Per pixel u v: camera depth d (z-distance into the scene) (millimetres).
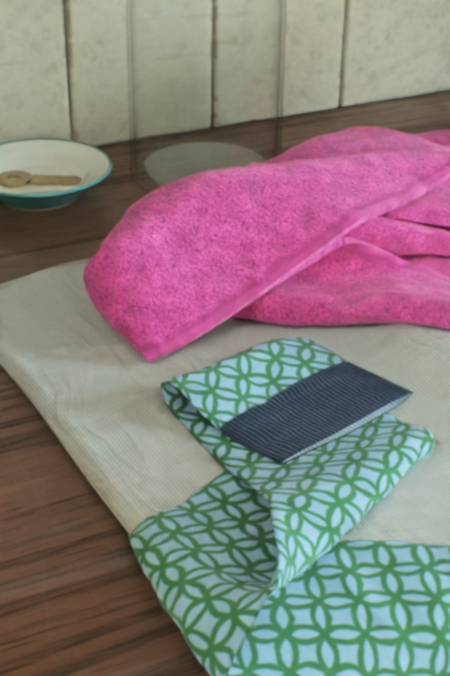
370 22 830
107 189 723
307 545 415
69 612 408
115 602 413
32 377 533
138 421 504
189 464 478
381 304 552
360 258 588
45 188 702
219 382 514
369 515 451
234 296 561
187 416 505
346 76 843
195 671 386
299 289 578
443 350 535
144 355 541
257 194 584
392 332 554
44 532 445
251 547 426
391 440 475
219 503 452
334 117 838
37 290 604
